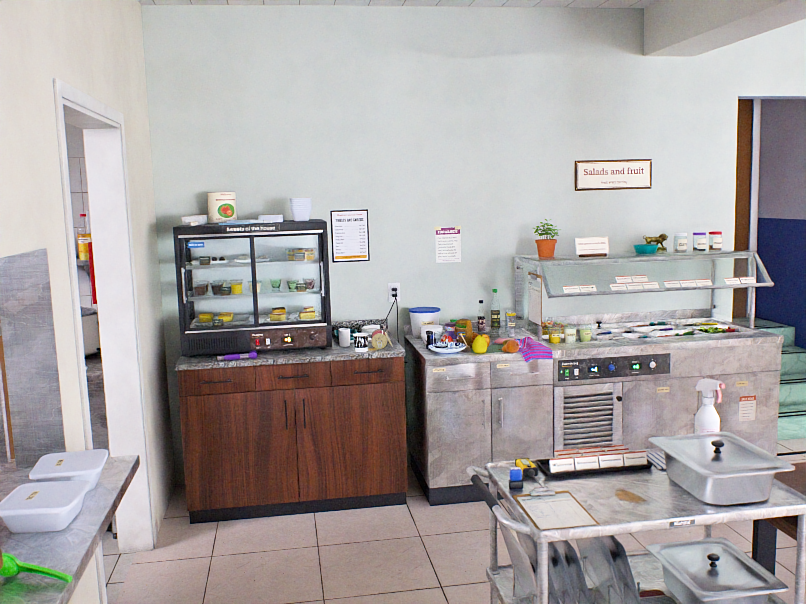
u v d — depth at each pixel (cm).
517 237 480.6
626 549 365.5
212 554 373.7
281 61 444.7
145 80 432.9
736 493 199.0
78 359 263.0
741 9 375.3
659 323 480.9
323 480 410.8
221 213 426.1
